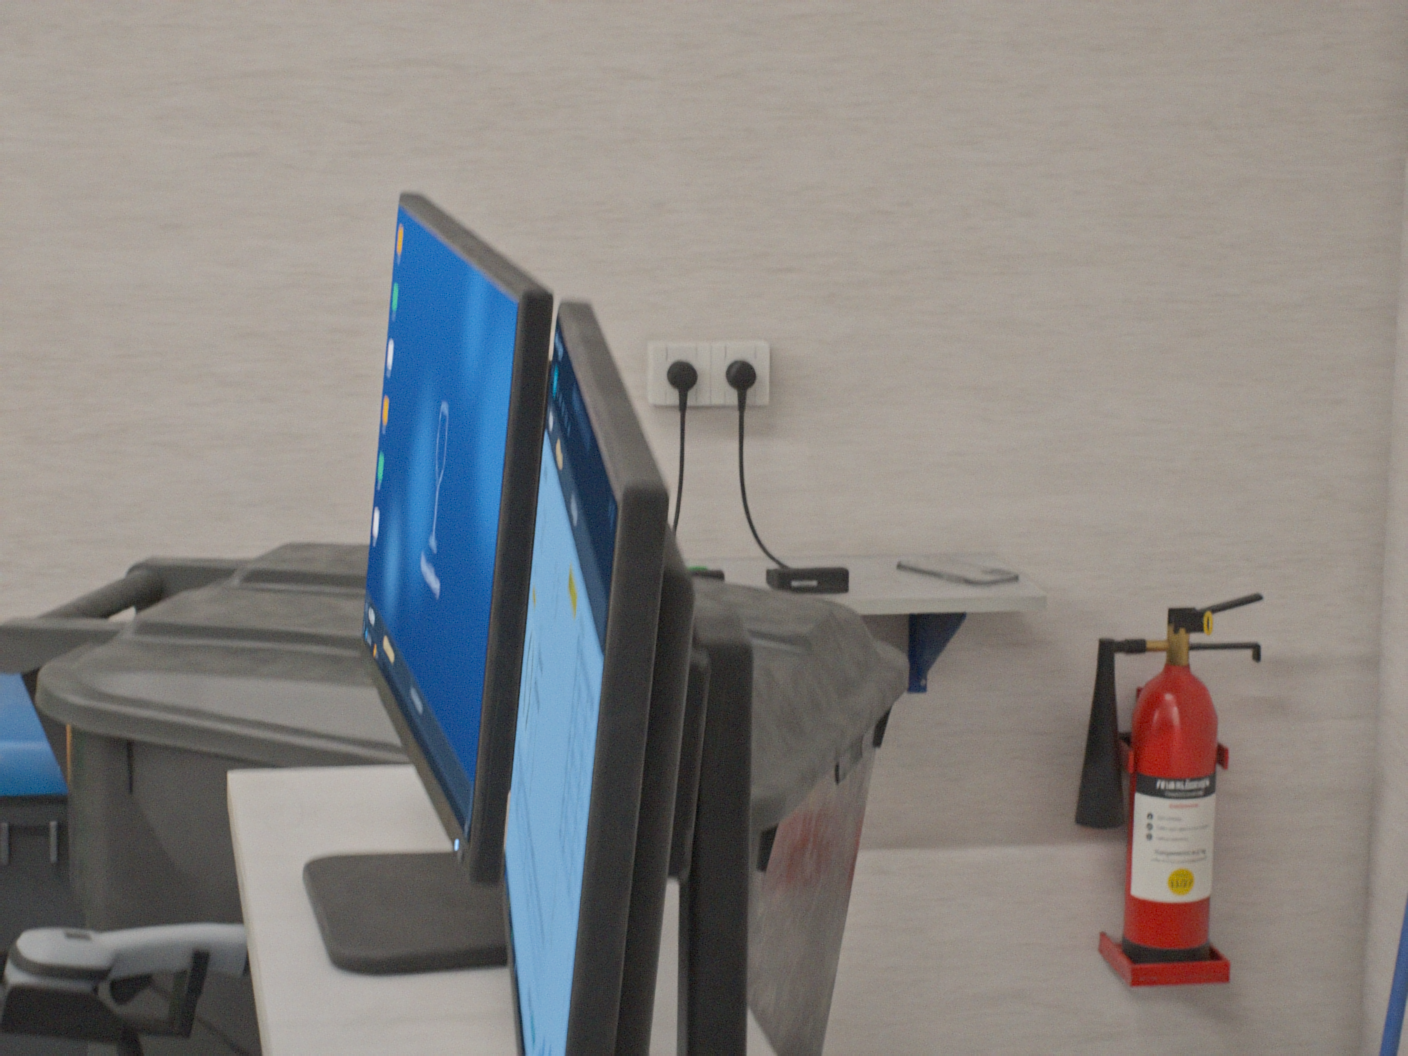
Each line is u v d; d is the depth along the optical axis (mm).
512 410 1839
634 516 1263
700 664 1505
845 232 4556
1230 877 4821
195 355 4442
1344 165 4654
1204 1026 4857
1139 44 4575
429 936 2084
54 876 3864
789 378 4580
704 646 1524
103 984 2964
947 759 4718
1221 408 4690
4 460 4425
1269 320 4678
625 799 1283
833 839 3143
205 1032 2937
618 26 4454
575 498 1509
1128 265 4630
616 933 1292
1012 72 4553
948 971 4776
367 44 4404
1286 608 4760
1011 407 4639
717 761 1532
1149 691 4645
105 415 4436
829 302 4570
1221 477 4708
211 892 2889
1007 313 4614
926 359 4607
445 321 2090
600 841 1285
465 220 4468
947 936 4766
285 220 4429
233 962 2522
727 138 4506
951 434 4632
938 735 4709
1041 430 4652
